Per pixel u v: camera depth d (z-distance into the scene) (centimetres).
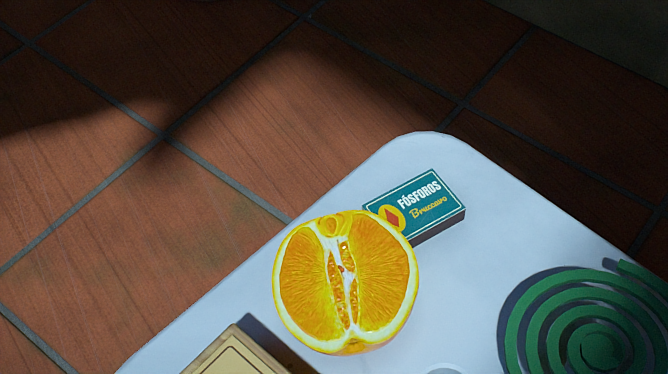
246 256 98.5
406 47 120.4
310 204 103.2
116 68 118.8
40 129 111.8
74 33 123.6
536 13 121.1
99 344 91.7
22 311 94.4
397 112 112.5
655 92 113.9
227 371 39.9
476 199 50.8
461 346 44.7
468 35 121.7
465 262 48.0
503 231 49.3
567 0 115.5
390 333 41.1
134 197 104.3
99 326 93.1
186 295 95.4
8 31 124.5
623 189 103.8
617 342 41.7
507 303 46.2
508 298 46.4
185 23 124.5
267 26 123.8
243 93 115.3
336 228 44.6
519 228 49.4
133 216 102.5
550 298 43.4
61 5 127.8
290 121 111.8
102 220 102.2
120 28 124.1
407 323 45.6
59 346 91.6
